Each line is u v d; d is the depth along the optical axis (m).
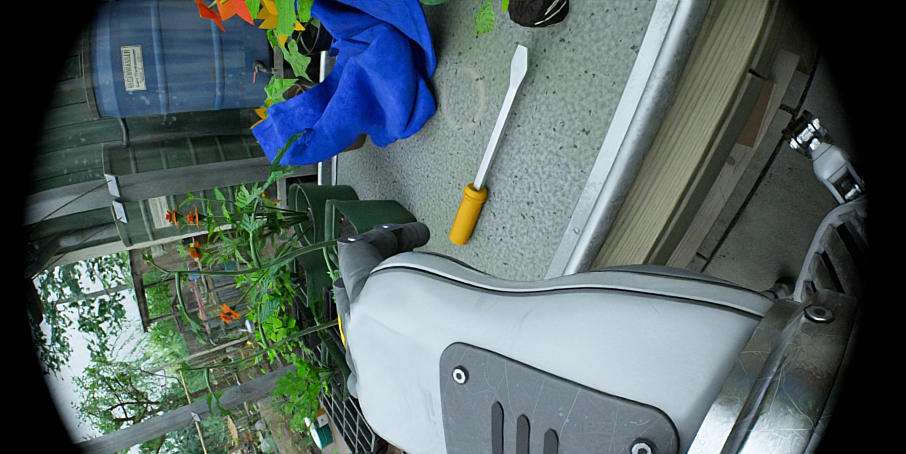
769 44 0.205
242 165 0.656
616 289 0.058
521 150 0.332
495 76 0.335
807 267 0.534
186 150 1.872
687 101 0.228
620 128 0.257
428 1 0.236
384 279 0.083
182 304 0.354
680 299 0.052
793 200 0.743
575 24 0.265
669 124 0.240
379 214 0.463
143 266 9.349
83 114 1.780
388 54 0.348
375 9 0.320
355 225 0.421
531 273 0.357
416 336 0.072
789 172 0.738
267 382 1.007
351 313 0.086
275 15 0.387
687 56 0.213
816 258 0.505
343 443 1.091
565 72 0.282
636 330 0.052
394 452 0.775
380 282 0.083
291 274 0.637
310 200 0.542
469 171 0.390
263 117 0.483
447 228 0.441
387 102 0.403
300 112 0.423
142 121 2.026
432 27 0.382
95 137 1.888
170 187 0.581
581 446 0.051
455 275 0.077
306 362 0.576
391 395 0.082
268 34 0.428
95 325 16.374
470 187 0.364
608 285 0.059
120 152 1.701
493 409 0.061
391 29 0.336
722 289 0.054
